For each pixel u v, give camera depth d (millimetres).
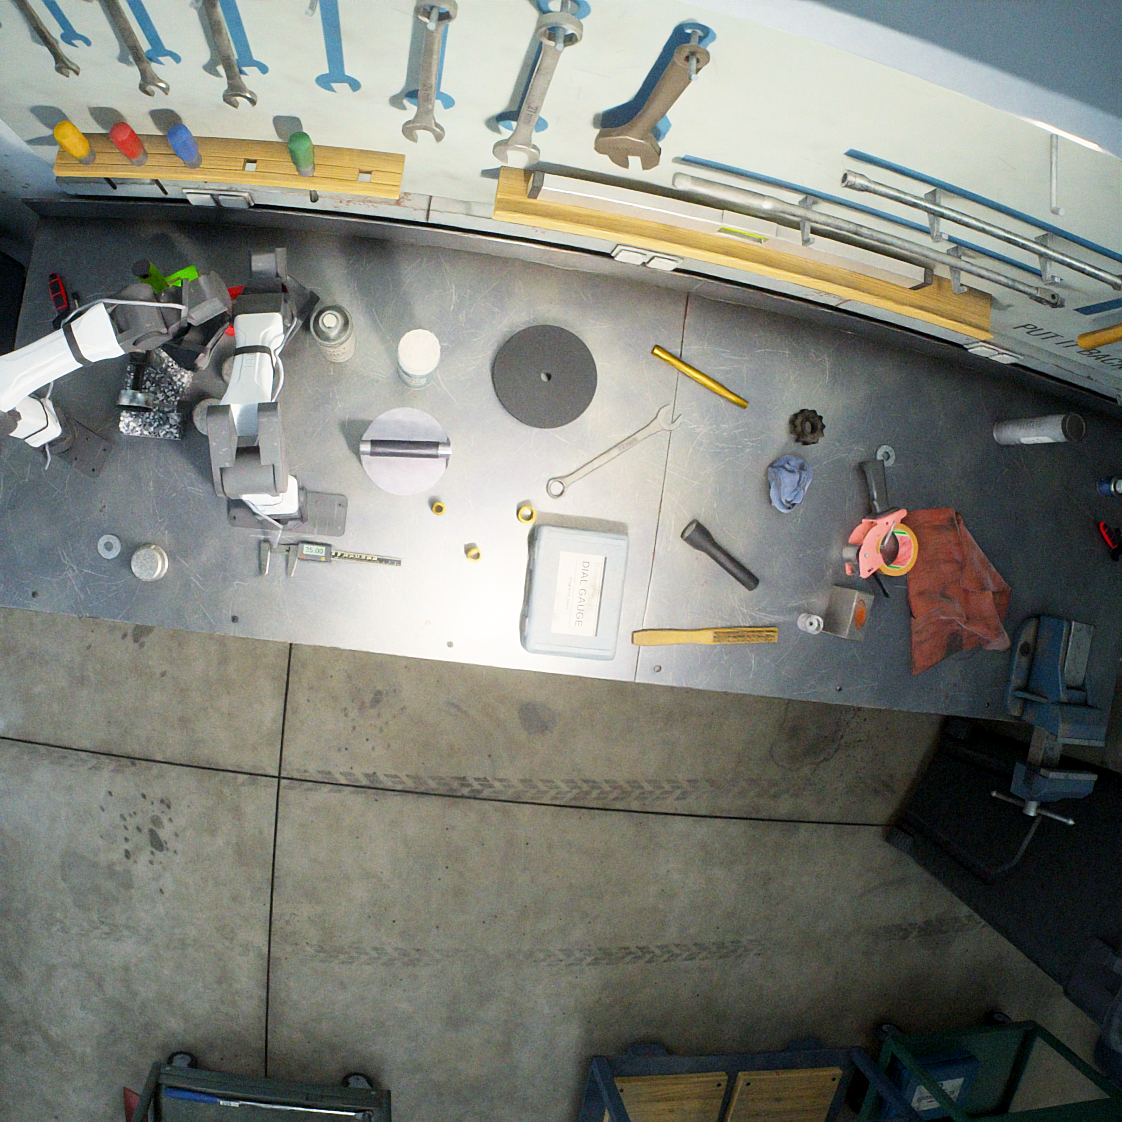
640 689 2538
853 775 2676
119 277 1366
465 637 1538
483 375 1478
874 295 1173
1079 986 1723
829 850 2704
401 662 2435
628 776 2571
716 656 1605
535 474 1514
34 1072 2459
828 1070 2720
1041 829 2097
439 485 1495
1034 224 905
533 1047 2666
